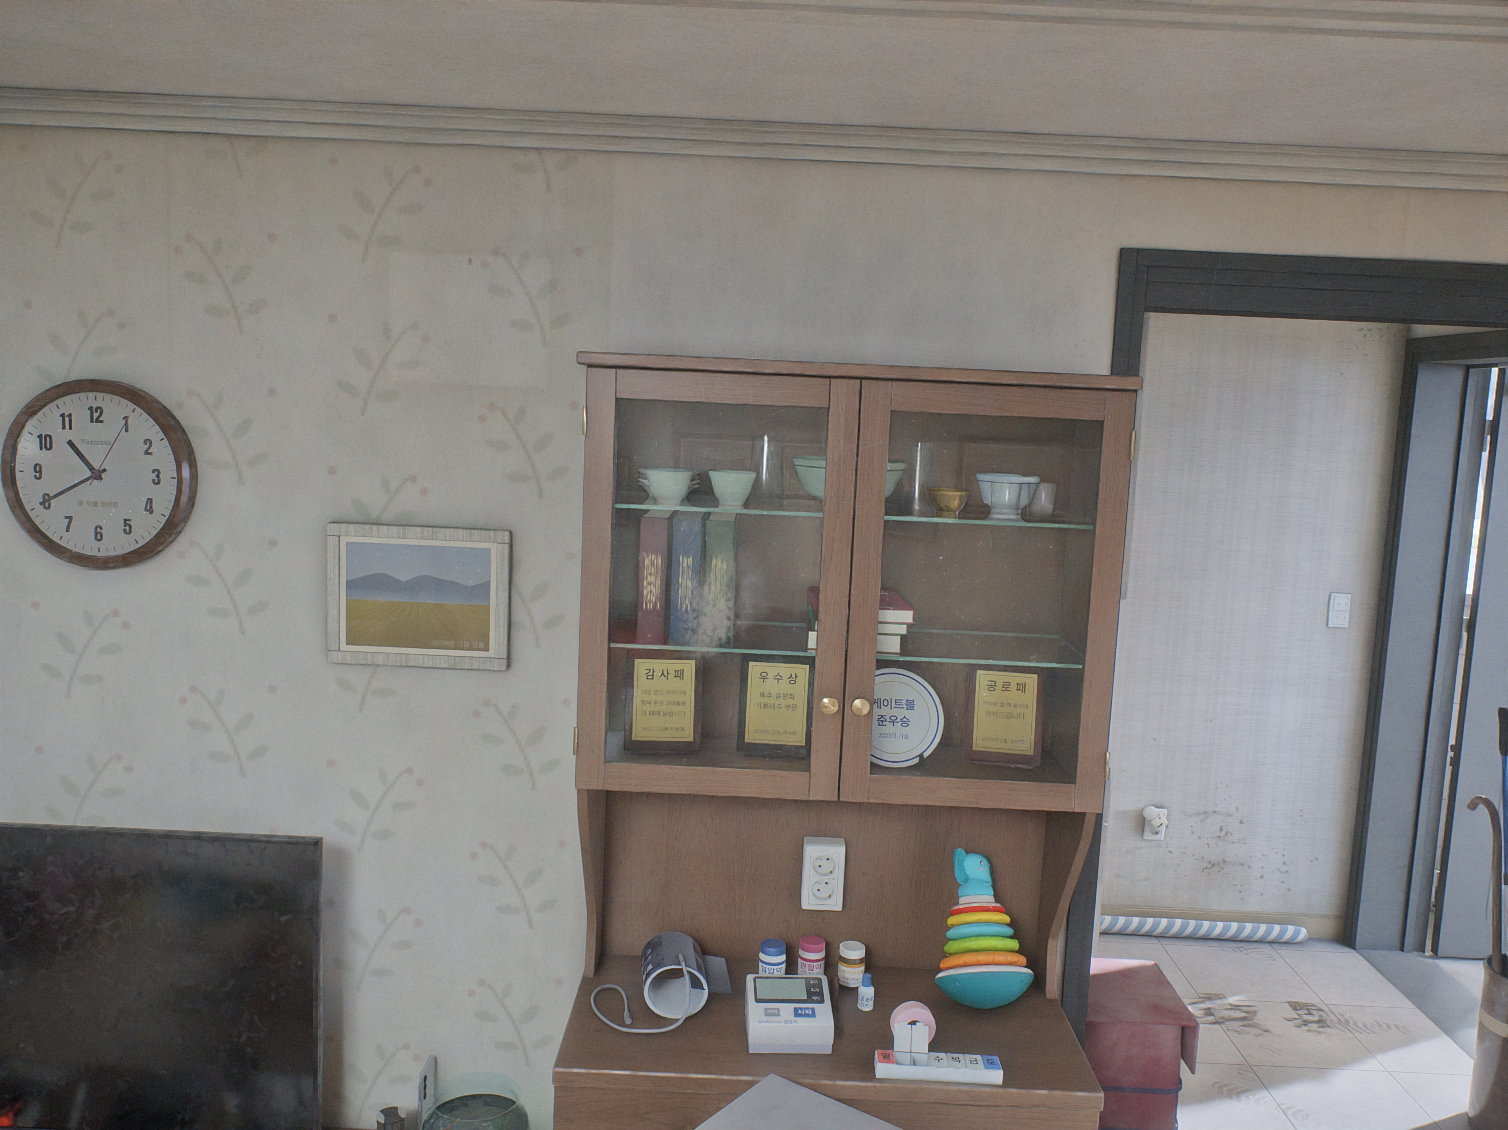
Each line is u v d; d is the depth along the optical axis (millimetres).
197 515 2192
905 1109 1896
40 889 2093
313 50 1746
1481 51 1422
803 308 2142
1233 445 4273
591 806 2029
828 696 1894
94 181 2125
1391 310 2133
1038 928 2248
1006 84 1759
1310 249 2124
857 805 2231
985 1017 2094
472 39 1654
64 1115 2142
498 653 2193
